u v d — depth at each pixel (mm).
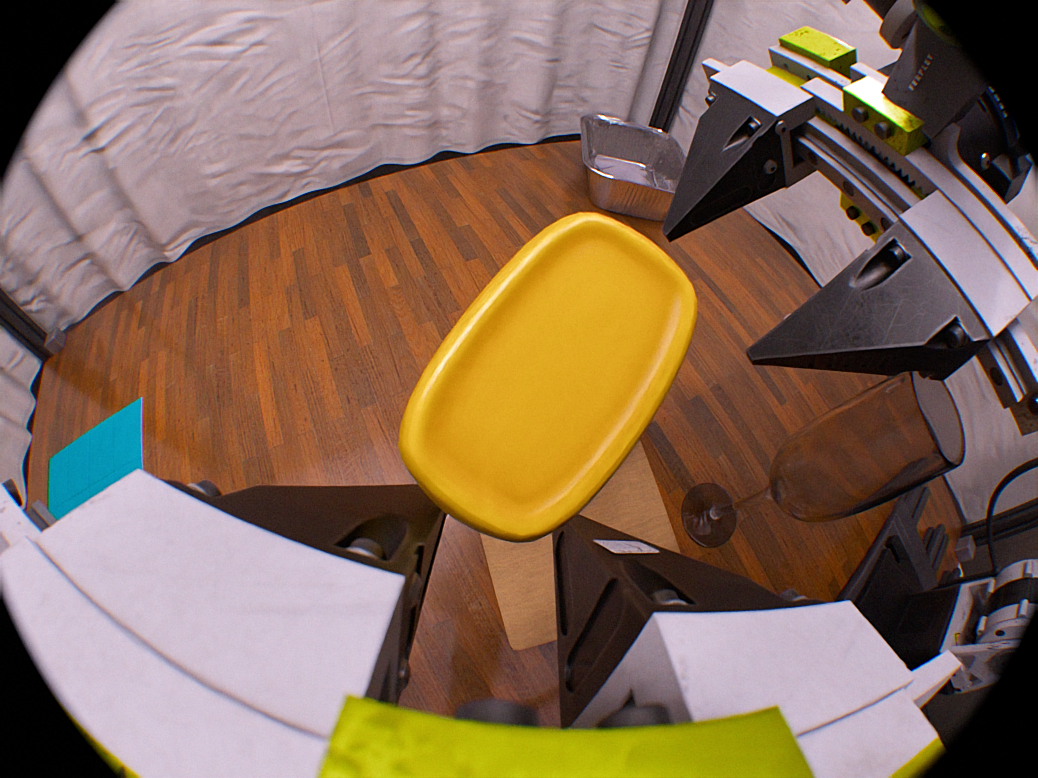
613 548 69
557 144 547
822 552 270
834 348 81
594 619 56
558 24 366
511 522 61
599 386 66
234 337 318
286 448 275
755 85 95
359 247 388
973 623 118
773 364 102
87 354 281
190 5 142
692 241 455
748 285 429
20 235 151
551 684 214
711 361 360
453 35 342
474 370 64
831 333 82
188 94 223
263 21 211
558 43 397
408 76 360
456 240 404
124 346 295
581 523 89
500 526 61
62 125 125
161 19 129
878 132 61
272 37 234
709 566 65
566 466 64
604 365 66
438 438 63
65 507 194
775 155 104
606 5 361
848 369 88
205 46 194
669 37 439
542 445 64
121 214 270
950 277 51
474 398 64
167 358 297
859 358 79
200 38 182
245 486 254
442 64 379
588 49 428
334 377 310
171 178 293
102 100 146
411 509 68
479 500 61
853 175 82
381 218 415
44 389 244
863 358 78
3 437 158
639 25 396
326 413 293
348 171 444
